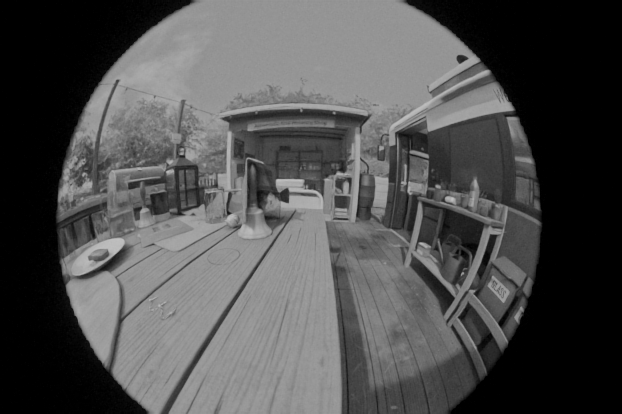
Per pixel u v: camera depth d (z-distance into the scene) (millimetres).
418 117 1374
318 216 509
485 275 439
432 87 741
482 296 307
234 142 3083
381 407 198
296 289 166
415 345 498
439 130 1030
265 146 4959
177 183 463
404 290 1028
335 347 90
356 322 800
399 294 993
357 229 2704
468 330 303
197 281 157
